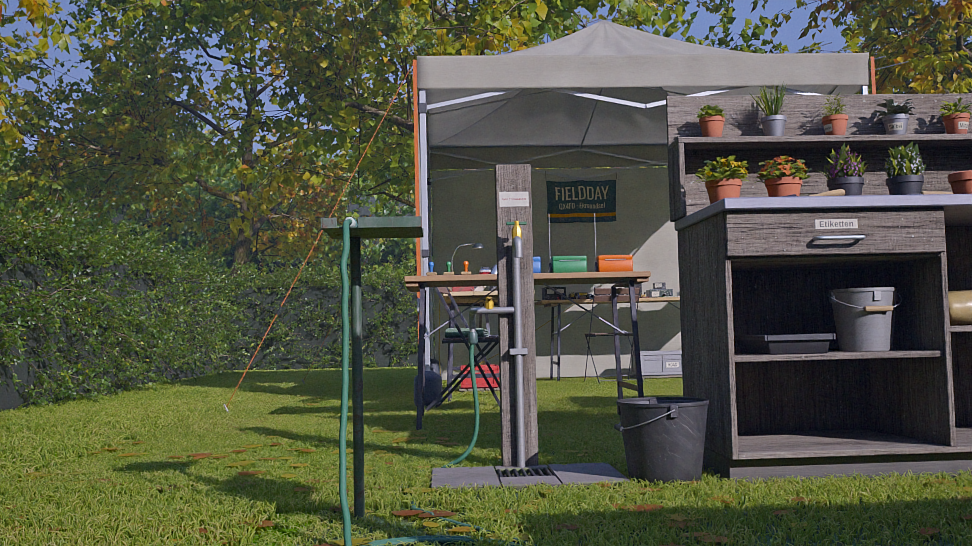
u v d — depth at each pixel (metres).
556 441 3.867
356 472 2.448
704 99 3.450
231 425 4.961
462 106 7.825
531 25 14.563
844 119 3.360
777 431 3.379
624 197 9.375
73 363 7.528
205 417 5.450
